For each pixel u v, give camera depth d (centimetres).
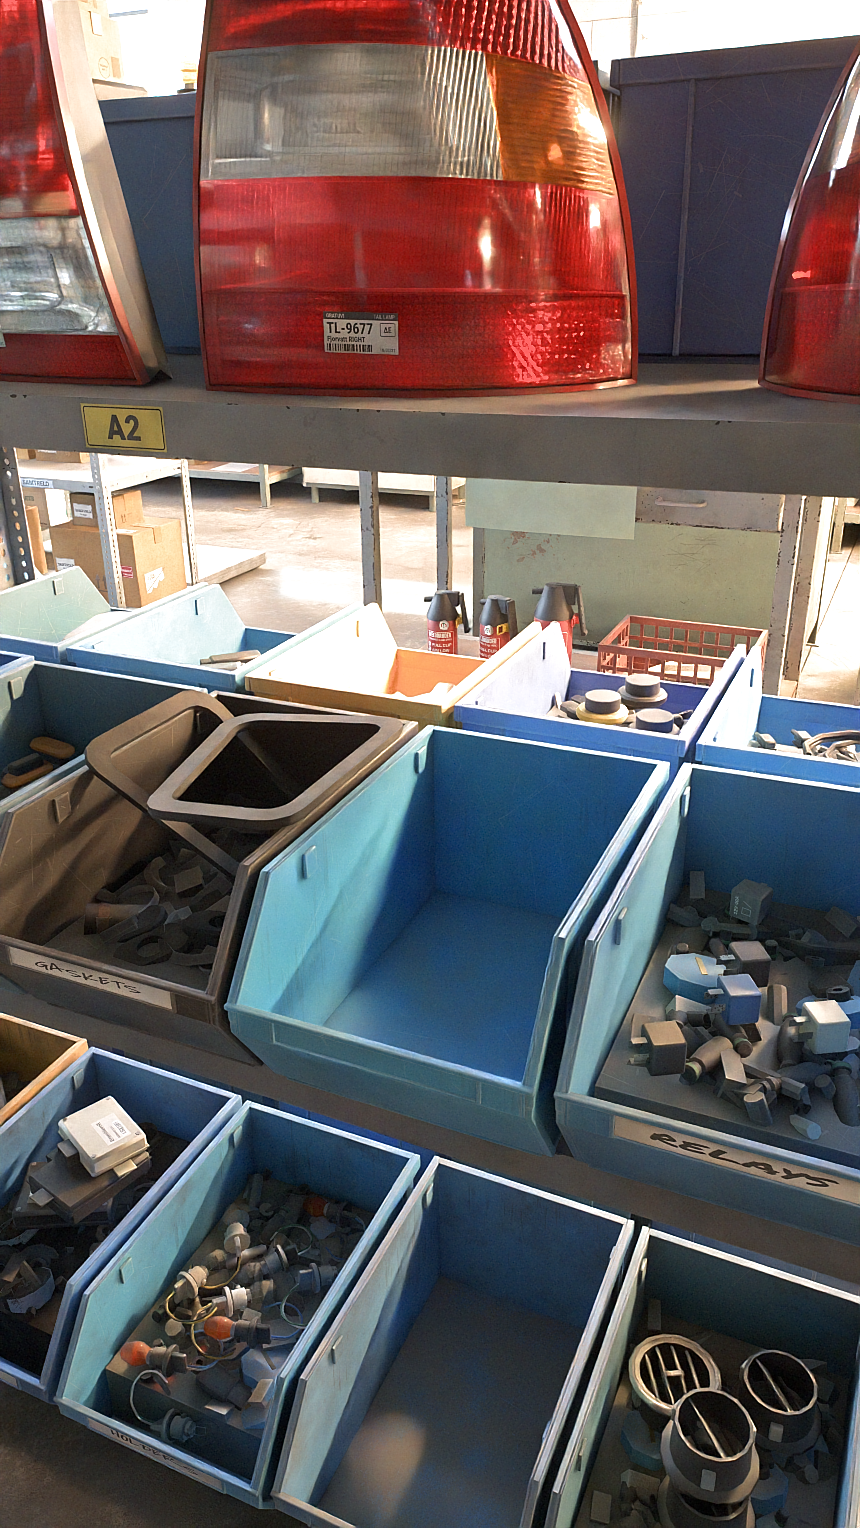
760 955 88.0
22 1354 128.9
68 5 79.2
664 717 128.0
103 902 108.1
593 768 105.9
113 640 143.4
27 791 99.5
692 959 92.7
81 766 105.7
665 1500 104.9
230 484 719.1
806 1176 68.9
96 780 105.0
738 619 350.3
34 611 165.6
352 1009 100.5
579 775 106.8
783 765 104.5
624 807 106.1
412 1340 132.8
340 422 69.2
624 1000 88.1
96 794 105.3
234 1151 141.1
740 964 87.6
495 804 112.0
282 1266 129.0
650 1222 148.2
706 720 116.9
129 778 109.6
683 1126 71.3
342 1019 99.1
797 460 58.9
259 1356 121.2
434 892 119.0
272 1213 139.3
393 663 161.4
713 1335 123.9
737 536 340.6
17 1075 163.5
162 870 113.7
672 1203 82.3
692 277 91.0
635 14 541.7
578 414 63.7
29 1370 129.7
